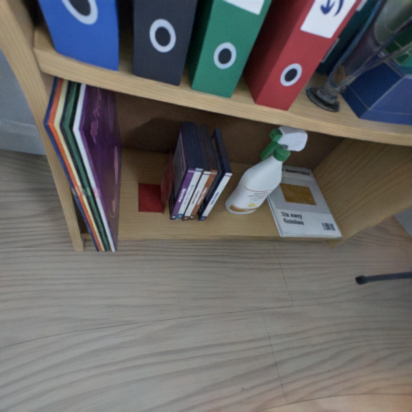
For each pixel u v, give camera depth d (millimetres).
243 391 512
